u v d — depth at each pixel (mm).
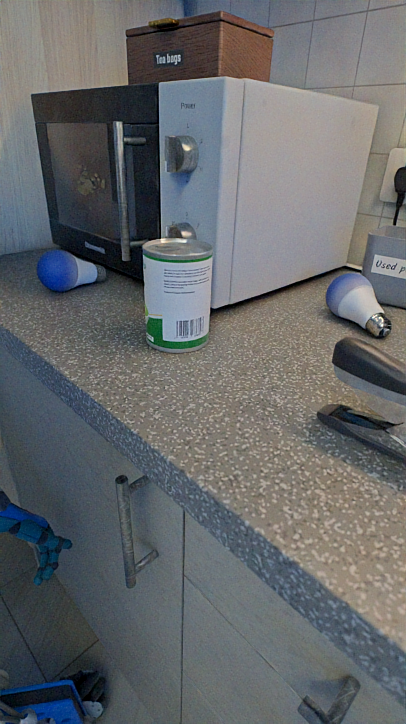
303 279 654
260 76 534
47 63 717
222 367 418
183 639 503
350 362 301
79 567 780
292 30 721
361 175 661
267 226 534
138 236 587
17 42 675
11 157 732
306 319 542
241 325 516
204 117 434
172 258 391
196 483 277
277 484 278
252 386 388
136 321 514
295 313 560
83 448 540
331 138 563
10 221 771
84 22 735
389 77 639
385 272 581
